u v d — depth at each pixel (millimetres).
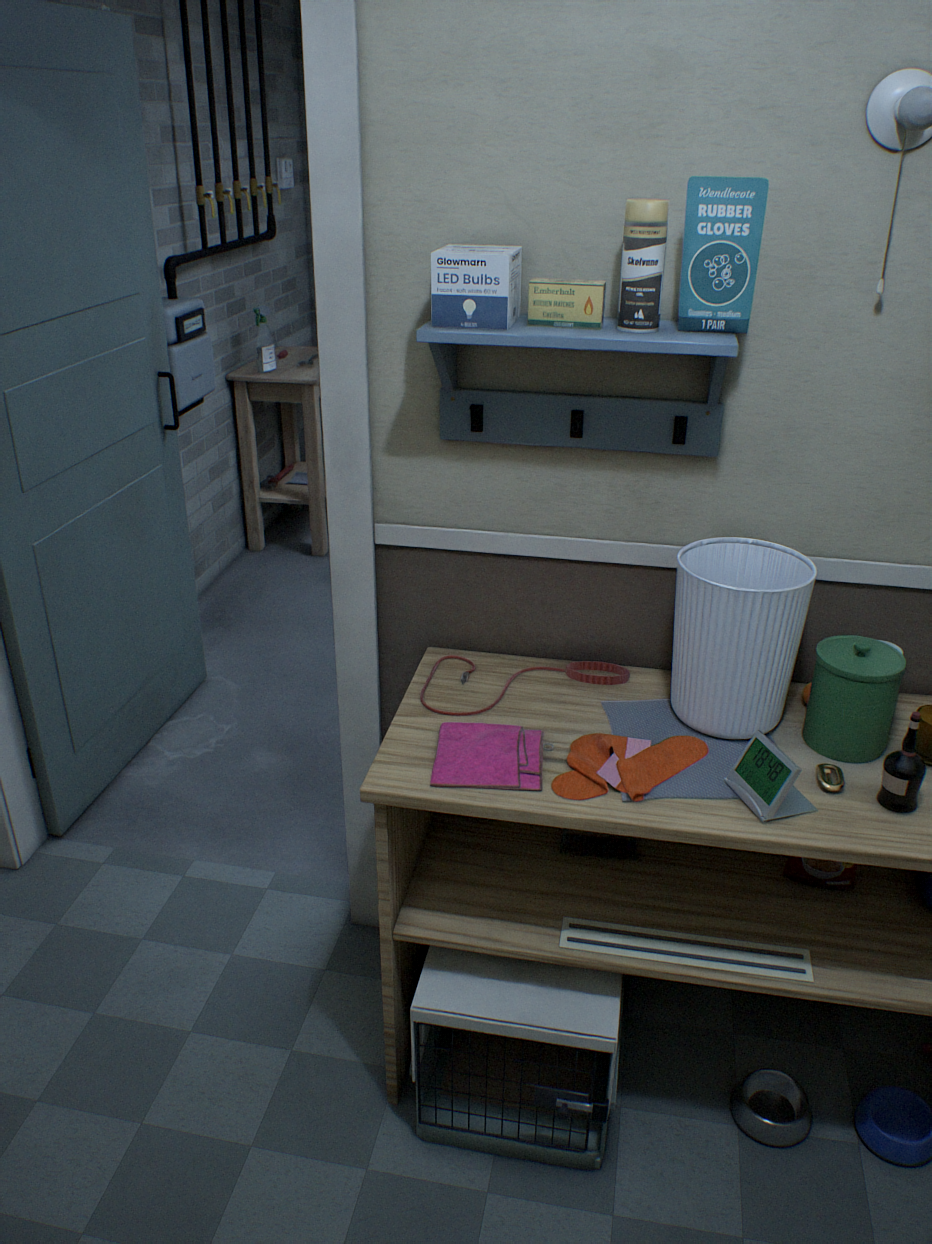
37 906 2444
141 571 2934
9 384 2271
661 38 1492
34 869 2567
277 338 4655
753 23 1459
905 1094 1917
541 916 1789
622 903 1819
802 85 1482
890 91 1446
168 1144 1868
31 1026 2113
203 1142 1873
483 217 1658
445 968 1807
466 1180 1808
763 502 1775
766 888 1853
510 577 1938
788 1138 1859
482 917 1786
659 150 1561
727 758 1678
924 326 1595
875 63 1449
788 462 1735
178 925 2393
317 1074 2015
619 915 1791
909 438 1676
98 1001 2179
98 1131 1889
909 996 1616
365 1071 2023
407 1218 1742
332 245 1711
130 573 2875
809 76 1474
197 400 3497
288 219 4645
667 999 2194
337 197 1674
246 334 4299
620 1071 2024
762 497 1771
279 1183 1800
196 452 3931
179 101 3512
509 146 1602
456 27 1540
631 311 1552
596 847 1961
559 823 1552
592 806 1562
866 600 1815
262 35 4147
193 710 3273
